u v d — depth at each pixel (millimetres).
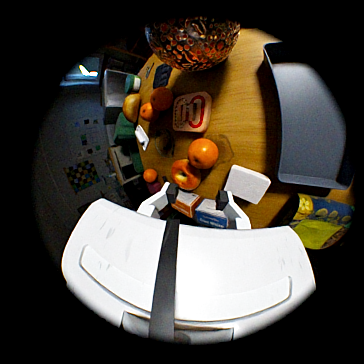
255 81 75
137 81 196
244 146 151
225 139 168
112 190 1845
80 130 841
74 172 916
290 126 78
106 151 1559
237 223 56
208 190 257
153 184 398
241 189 166
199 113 156
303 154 79
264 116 102
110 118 570
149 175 351
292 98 52
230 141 164
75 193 950
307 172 81
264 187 134
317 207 58
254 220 199
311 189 82
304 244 80
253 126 123
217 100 135
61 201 636
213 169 218
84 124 876
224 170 201
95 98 832
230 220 74
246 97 102
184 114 176
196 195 289
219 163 201
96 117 1061
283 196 131
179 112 180
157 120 257
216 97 133
